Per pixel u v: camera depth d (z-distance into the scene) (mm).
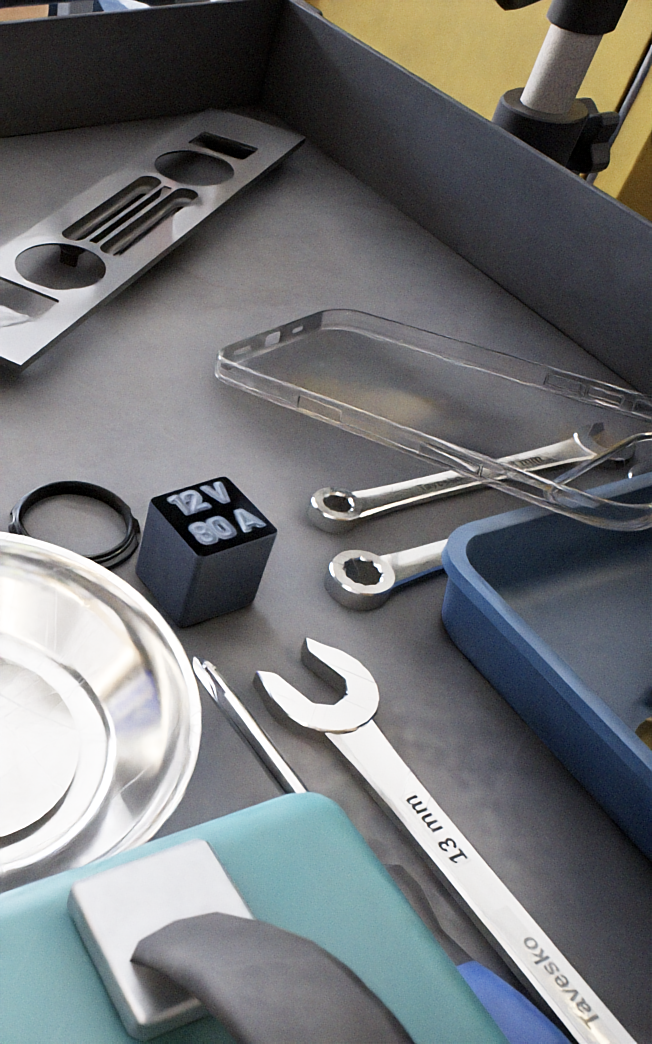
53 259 425
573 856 251
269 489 336
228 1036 142
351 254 439
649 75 797
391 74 449
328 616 300
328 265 432
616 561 314
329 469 344
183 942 133
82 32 474
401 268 433
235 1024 115
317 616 299
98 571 254
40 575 262
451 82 967
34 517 322
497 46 912
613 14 461
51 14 2738
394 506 328
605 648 294
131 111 512
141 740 239
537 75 491
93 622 257
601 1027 218
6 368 373
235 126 488
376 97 461
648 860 251
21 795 231
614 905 243
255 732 252
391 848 250
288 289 418
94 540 316
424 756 268
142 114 515
